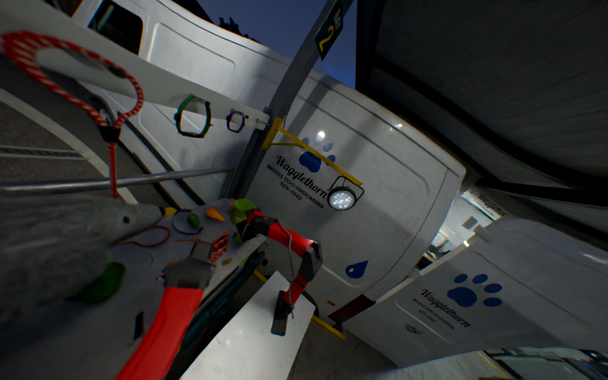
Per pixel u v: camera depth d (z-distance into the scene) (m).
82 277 0.175
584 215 1.745
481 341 0.916
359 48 1.567
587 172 1.239
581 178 1.264
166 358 0.150
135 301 0.357
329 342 1.141
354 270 1.099
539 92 0.902
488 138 1.393
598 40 0.707
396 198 0.954
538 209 1.981
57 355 0.284
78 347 0.293
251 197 1.251
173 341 0.160
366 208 1.009
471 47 0.883
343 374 0.973
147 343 0.151
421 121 2.294
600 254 0.663
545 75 0.832
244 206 0.909
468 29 0.824
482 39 0.824
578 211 1.723
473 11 0.757
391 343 1.187
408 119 2.474
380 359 1.205
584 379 1.898
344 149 1.001
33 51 0.185
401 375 1.180
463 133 1.780
